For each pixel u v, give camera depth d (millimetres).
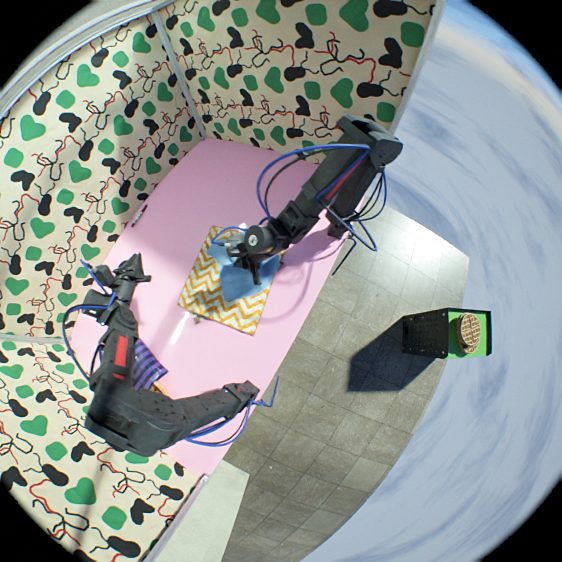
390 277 1321
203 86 518
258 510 903
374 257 1367
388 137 240
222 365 550
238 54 358
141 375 502
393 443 1003
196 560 254
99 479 220
